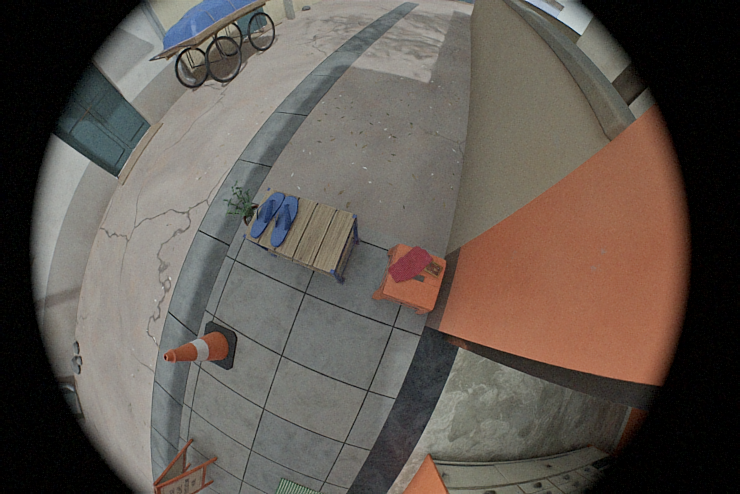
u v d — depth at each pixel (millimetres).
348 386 1120
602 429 770
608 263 209
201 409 1027
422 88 1781
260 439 995
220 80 1776
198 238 1372
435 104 1708
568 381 288
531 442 906
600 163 242
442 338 1187
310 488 884
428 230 1365
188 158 1600
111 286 1254
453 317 859
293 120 1654
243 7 1249
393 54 2008
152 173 1591
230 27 1930
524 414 994
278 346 1182
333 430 1036
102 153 1224
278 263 1317
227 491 801
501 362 587
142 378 1041
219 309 1235
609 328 172
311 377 1133
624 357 123
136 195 1527
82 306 1164
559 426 908
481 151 1117
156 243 1368
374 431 1034
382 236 1357
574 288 285
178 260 1326
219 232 1382
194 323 1205
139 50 909
